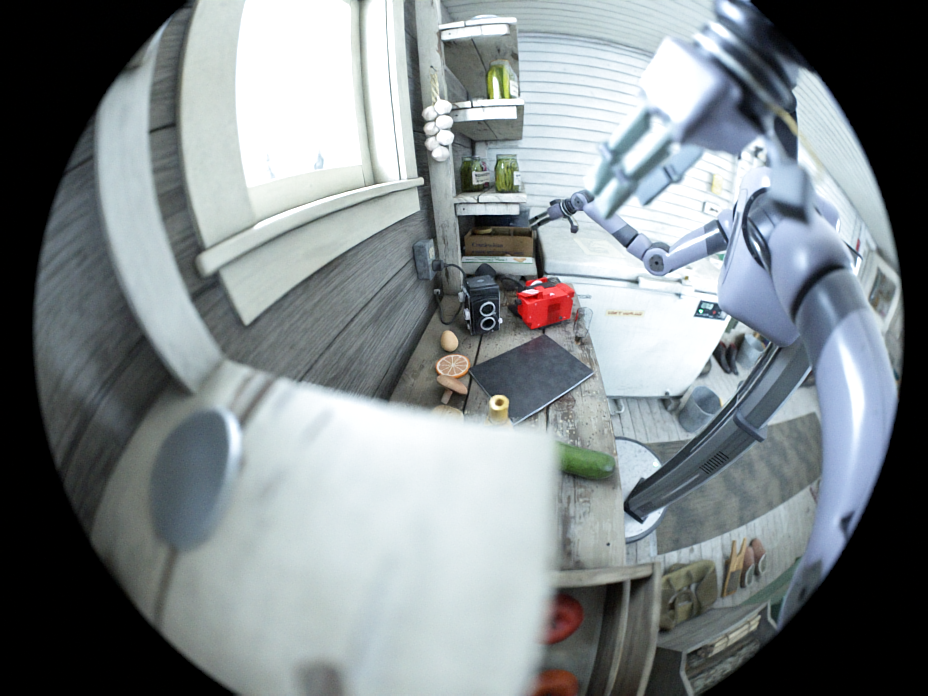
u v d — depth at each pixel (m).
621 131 0.113
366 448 0.076
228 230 0.152
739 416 0.298
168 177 0.074
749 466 0.730
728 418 0.339
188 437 0.065
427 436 0.080
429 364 0.578
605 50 0.627
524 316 0.628
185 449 0.059
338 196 0.295
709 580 0.337
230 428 0.074
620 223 0.618
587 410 0.439
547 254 0.962
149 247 0.052
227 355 0.180
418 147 0.574
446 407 0.421
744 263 0.205
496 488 0.063
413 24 0.323
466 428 0.082
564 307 0.641
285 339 0.266
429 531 0.053
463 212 0.668
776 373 0.216
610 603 0.145
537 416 0.443
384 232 0.486
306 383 0.306
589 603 0.160
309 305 0.307
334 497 0.060
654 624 0.064
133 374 0.069
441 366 0.561
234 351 0.190
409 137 0.477
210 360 0.105
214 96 0.068
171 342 0.075
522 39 0.707
